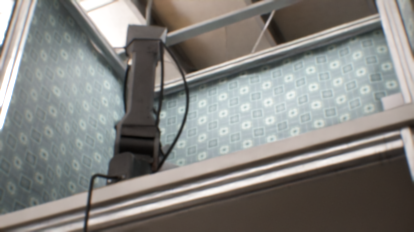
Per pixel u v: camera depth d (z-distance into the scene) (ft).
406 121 2.987
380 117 3.051
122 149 3.928
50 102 5.408
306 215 3.587
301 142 3.156
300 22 25.943
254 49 26.094
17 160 4.788
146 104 4.095
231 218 3.609
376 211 3.557
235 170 3.271
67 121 5.582
